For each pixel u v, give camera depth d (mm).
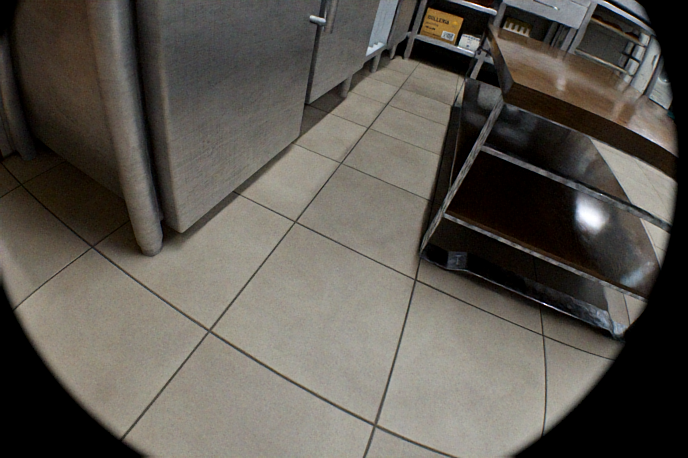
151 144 502
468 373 502
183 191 535
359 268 654
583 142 1146
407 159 1070
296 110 863
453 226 825
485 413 446
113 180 601
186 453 336
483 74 2424
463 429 422
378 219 791
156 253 580
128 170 449
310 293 584
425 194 921
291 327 522
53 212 596
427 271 681
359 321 555
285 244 668
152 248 564
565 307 619
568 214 691
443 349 535
